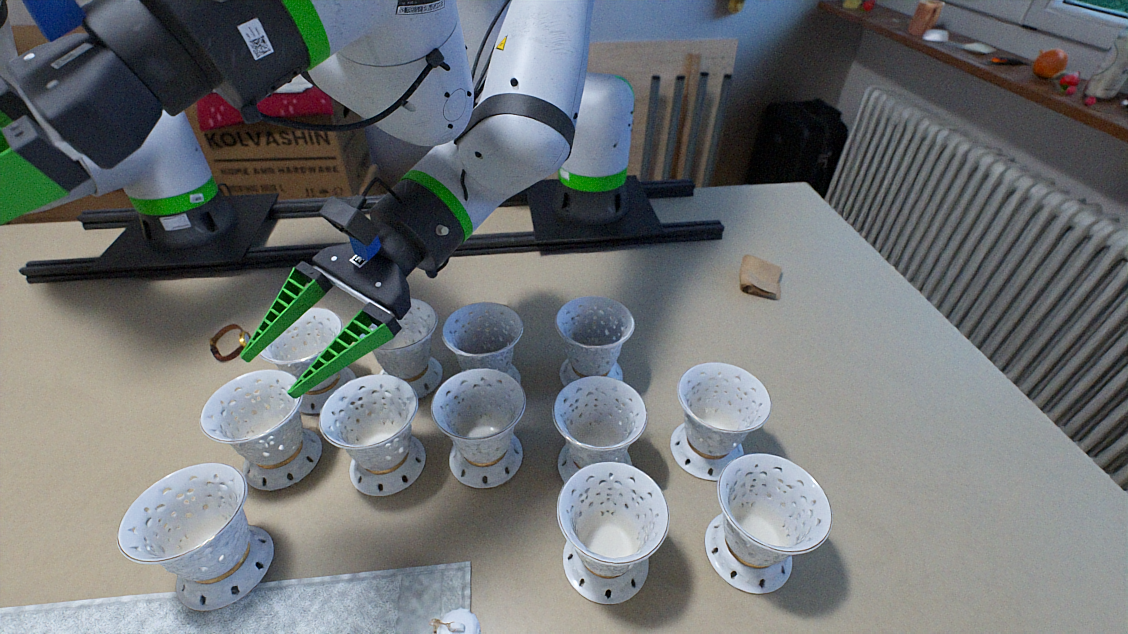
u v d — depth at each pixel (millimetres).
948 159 1817
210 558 498
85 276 940
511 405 630
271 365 792
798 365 800
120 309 887
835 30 2439
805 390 763
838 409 737
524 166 530
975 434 706
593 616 533
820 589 555
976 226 1763
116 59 274
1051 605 544
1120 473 1356
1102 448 1467
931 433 707
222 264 964
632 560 468
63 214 2002
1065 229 1465
